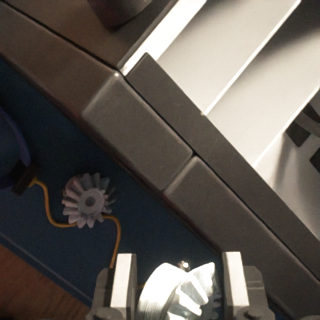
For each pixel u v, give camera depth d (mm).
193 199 290
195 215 293
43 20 327
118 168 505
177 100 271
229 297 236
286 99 340
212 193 294
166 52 356
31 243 493
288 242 322
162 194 285
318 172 561
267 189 306
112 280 256
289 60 355
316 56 343
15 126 441
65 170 487
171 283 256
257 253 316
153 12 263
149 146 273
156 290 255
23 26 339
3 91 449
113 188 487
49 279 511
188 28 356
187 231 551
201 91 318
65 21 310
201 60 332
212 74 320
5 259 490
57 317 525
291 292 333
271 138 331
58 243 503
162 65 352
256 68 368
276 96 345
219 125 361
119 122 263
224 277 251
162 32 269
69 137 480
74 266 515
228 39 327
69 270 514
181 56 345
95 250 519
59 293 519
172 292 252
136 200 520
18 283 501
